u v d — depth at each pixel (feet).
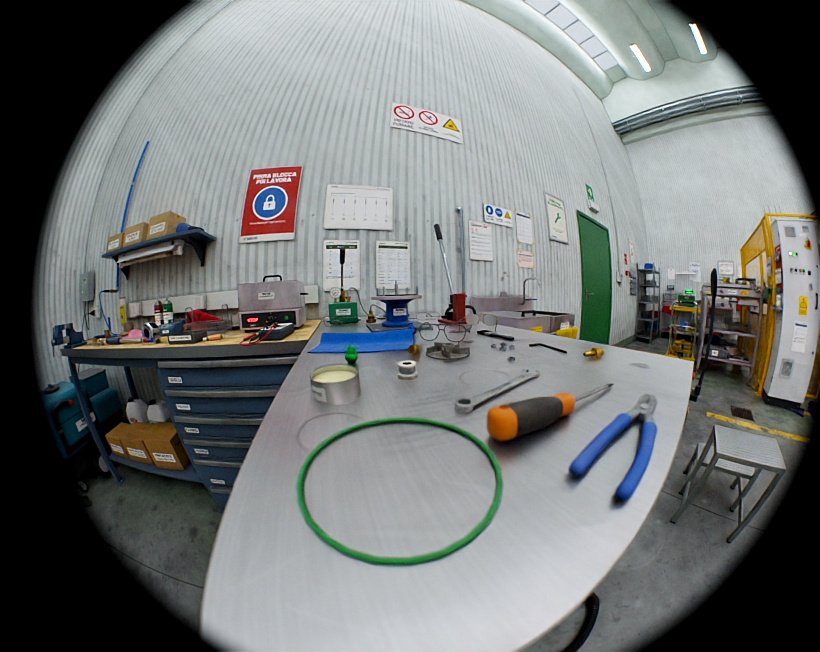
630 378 0.796
